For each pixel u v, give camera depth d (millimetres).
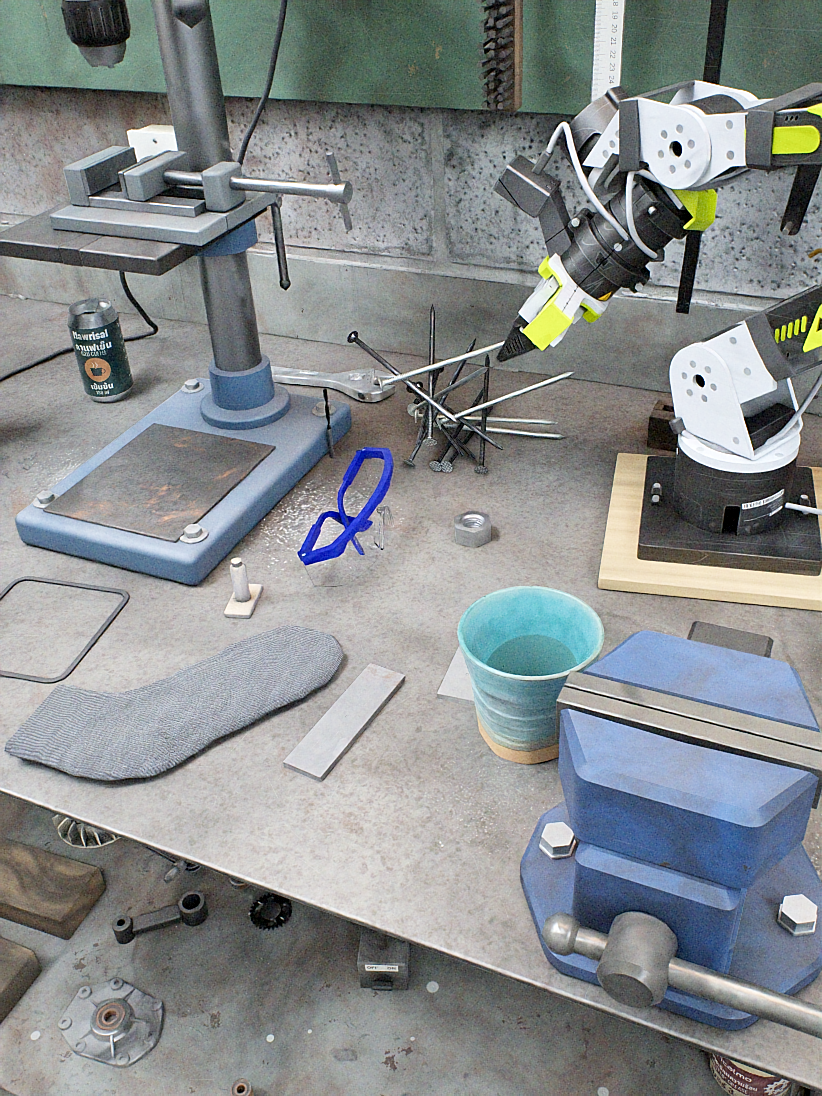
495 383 1146
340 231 1168
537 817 658
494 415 1087
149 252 767
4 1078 1236
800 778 462
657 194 787
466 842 645
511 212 1073
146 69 1115
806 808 475
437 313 1169
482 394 1071
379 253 1163
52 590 877
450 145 1060
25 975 1317
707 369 798
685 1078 1198
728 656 529
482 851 639
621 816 477
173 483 940
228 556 904
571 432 1050
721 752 477
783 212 966
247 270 971
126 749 703
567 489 965
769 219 974
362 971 1285
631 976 470
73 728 722
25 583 886
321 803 676
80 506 916
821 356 1020
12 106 1257
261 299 1257
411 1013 1278
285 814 670
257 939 1372
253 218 860
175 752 704
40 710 748
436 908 607
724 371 785
